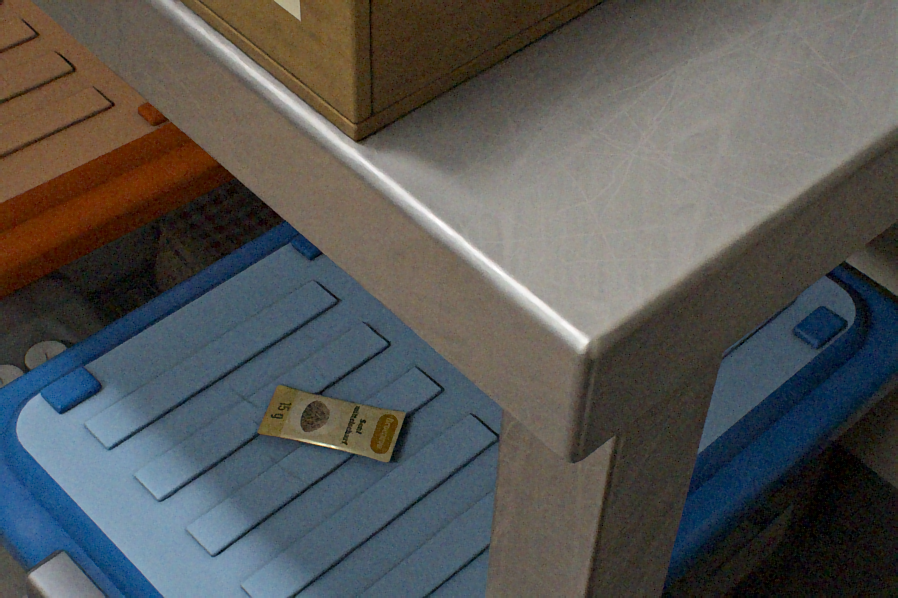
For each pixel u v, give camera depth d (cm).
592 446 31.0
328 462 90.9
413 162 31.6
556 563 41.1
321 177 32.9
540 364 29.7
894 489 120.2
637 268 29.8
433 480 90.3
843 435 122.0
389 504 89.0
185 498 89.2
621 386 30.2
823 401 98.3
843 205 33.0
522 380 30.6
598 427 30.6
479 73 33.7
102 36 38.1
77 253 107.8
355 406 93.2
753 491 93.7
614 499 37.5
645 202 31.1
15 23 117.7
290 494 89.2
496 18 32.8
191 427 92.7
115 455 91.1
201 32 34.3
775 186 31.5
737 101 33.4
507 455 40.1
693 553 91.1
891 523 122.2
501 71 33.7
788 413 97.5
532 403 30.8
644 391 31.3
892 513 121.5
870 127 32.9
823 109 33.3
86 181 108.2
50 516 89.9
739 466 94.5
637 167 31.8
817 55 34.5
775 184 31.6
